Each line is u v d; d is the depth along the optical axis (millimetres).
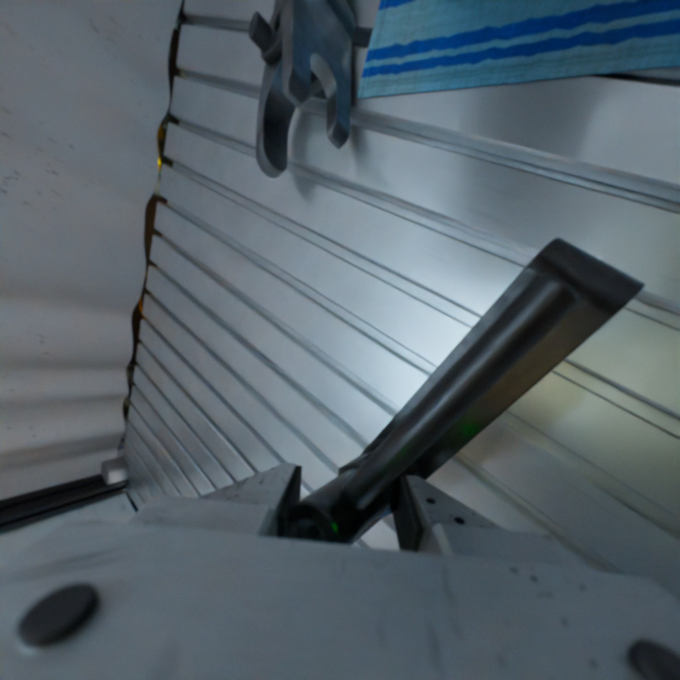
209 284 338
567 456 179
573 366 171
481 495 200
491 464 193
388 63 192
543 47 149
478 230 179
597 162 145
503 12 156
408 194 198
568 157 150
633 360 148
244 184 283
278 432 308
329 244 252
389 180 204
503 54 158
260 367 309
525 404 177
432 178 188
